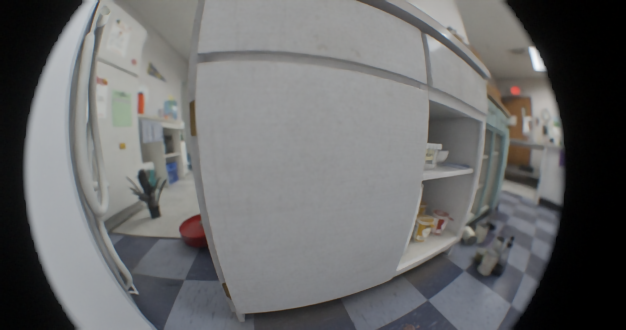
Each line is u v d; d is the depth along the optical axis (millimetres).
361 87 237
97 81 475
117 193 741
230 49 187
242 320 354
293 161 242
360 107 244
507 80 1547
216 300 420
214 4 161
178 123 1884
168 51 2032
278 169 240
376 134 261
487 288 262
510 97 1611
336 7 196
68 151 86
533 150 1192
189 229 742
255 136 223
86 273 80
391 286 457
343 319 363
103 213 198
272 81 210
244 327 337
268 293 295
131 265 465
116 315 97
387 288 452
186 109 2897
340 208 278
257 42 192
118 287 125
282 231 265
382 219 308
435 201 643
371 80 237
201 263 589
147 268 483
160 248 633
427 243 501
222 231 244
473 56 266
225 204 236
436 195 639
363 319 351
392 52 233
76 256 74
